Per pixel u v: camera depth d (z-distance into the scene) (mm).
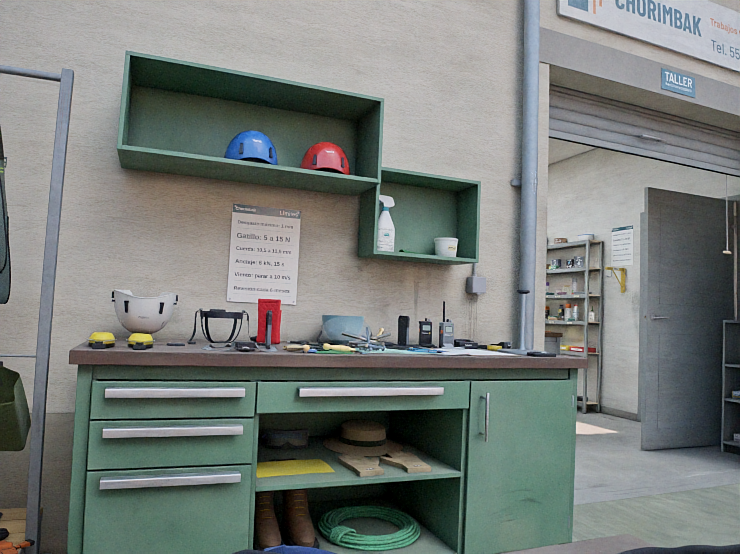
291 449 2158
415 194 2642
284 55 2474
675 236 4463
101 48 2196
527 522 2017
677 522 2712
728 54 3548
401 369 1893
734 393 4294
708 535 2545
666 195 4455
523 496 2015
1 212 1710
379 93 2636
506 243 2858
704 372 4500
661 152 3613
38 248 2083
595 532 2559
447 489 2020
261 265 2389
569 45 3073
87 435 1526
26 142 2084
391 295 2609
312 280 2473
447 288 2720
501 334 2821
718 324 4582
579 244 6191
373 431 2191
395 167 2648
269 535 1834
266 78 2113
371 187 2351
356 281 2549
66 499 2071
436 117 2743
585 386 5941
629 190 5848
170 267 2257
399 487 2398
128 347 1670
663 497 3110
